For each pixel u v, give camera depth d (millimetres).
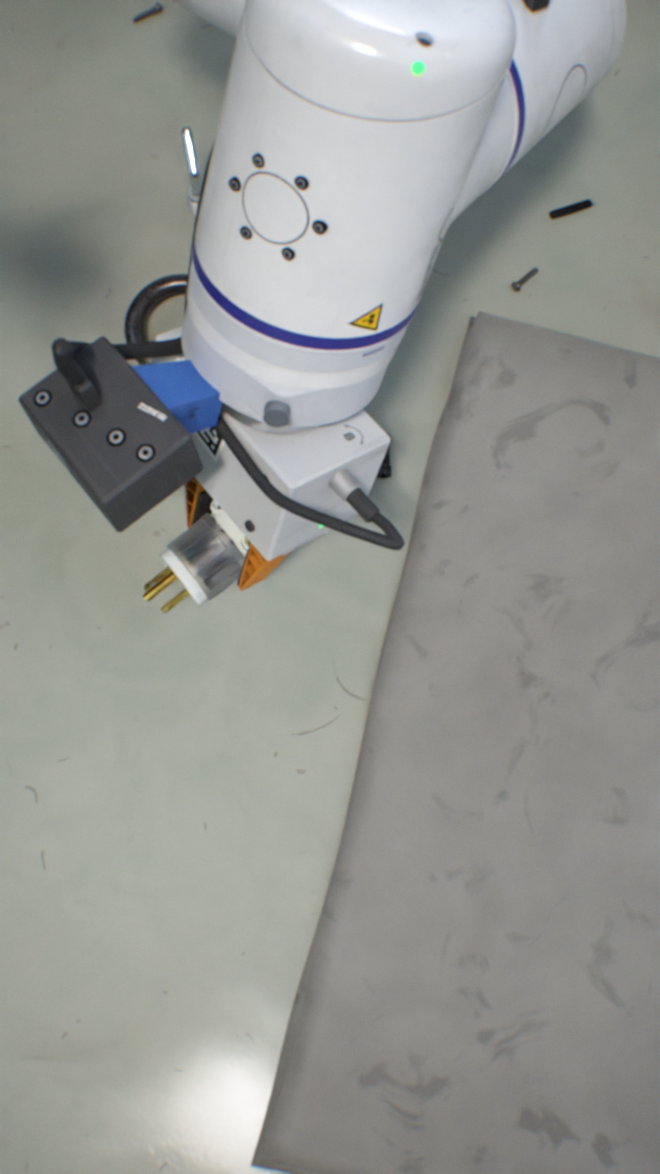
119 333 841
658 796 778
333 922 760
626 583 805
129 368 545
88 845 772
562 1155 731
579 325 844
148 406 537
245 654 797
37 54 886
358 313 516
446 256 853
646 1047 746
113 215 859
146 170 866
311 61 431
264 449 590
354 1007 749
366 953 756
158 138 872
